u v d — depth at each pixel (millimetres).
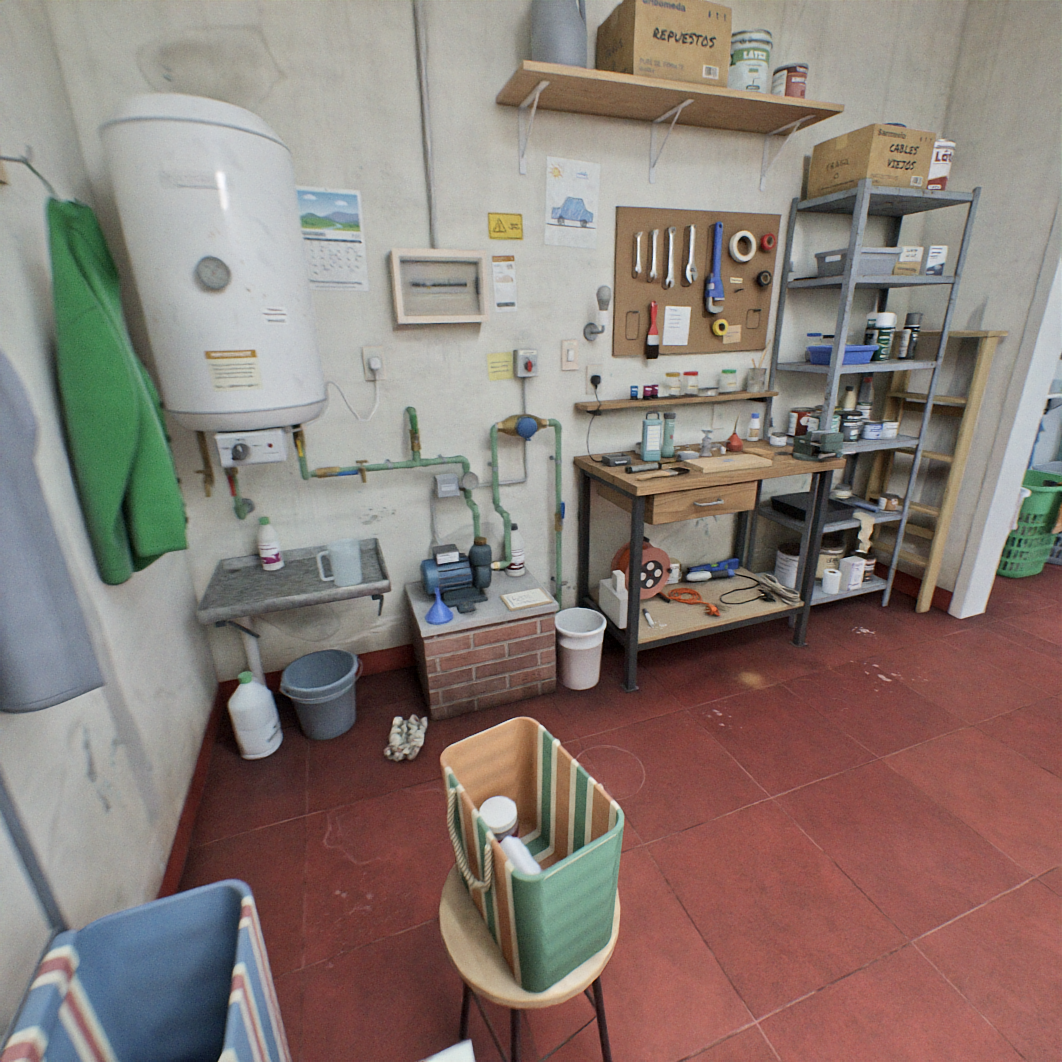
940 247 2286
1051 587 2956
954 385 2555
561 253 2062
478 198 1907
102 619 1246
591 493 2433
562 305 2125
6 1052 606
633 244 2123
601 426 2346
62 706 1035
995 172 2294
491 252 1977
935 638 2513
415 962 1274
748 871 1467
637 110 1913
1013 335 2313
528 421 2071
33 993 660
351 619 2236
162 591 1658
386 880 1465
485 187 1904
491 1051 1114
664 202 2134
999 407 2397
